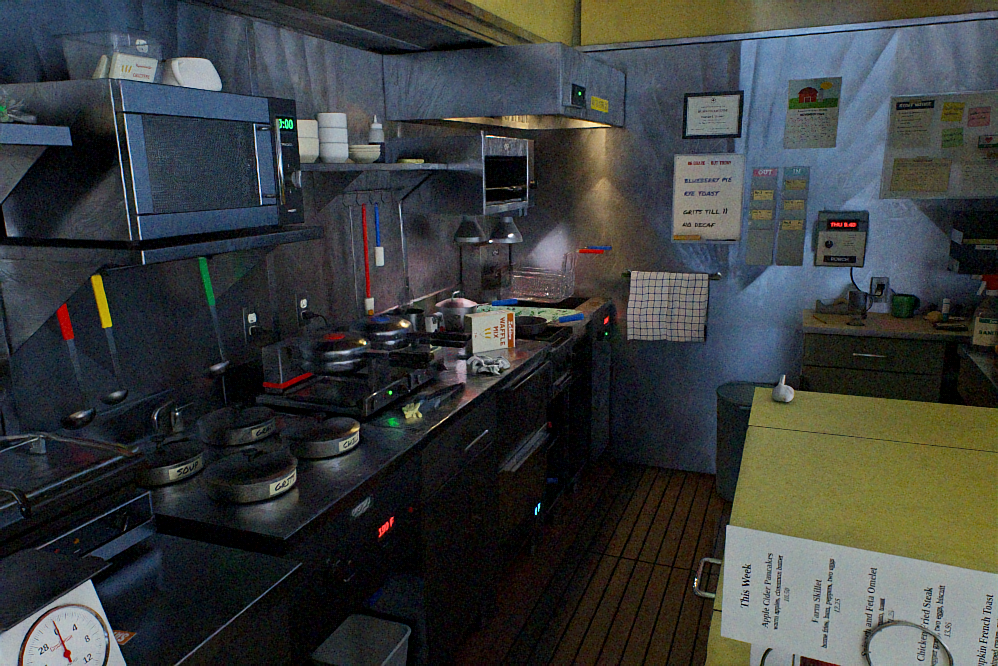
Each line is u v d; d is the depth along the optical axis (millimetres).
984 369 2482
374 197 2902
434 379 2418
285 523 1451
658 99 3584
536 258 3984
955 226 3252
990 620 571
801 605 628
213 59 2071
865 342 3112
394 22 2309
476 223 3425
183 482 1650
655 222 3714
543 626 2624
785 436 1788
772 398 2077
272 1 1986
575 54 2803
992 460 1635
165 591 1245
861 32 3227
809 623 628
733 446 3484
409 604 2060
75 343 1732
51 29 1631
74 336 1728
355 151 2522
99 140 1386
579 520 3396
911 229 3316
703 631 2587
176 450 1686
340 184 2490
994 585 564
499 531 2564
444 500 2114
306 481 1643
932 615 587
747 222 3557
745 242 3579
